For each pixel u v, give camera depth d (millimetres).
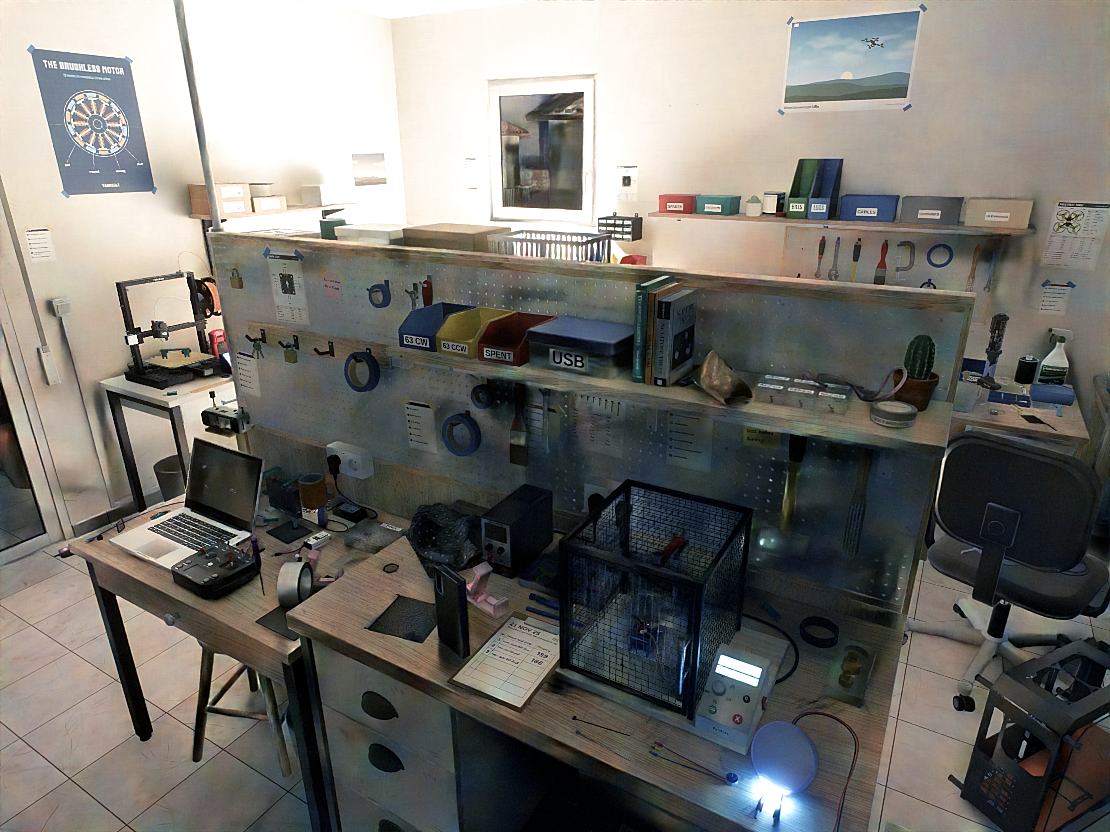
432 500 2023
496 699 1243
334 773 1657
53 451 3278
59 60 3017
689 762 1117
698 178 3864
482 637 1406
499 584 1578
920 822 1961
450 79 4473
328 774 1657
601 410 1623
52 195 3087
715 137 3750
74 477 3380
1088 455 3262
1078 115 2964
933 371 1239
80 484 3410
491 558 1588
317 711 1589
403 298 1835
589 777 1737
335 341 1996
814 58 3396
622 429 1610
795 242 3686
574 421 1672
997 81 3067
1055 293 3198
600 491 1644
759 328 1375
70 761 2170
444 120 4593
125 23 3215
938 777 2101
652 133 3917
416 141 4760
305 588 1722
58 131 3062
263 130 3917
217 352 3596
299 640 1582
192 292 3457
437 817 1483
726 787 1073
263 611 1682
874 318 1261
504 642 1386
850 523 1384
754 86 3573
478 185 4616
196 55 3521
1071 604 2160
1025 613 2840
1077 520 1989
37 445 3220
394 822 1584
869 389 1304
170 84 3437
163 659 2605
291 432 2271
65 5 3001
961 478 2212
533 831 1581
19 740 2249
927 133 3258
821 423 1145
